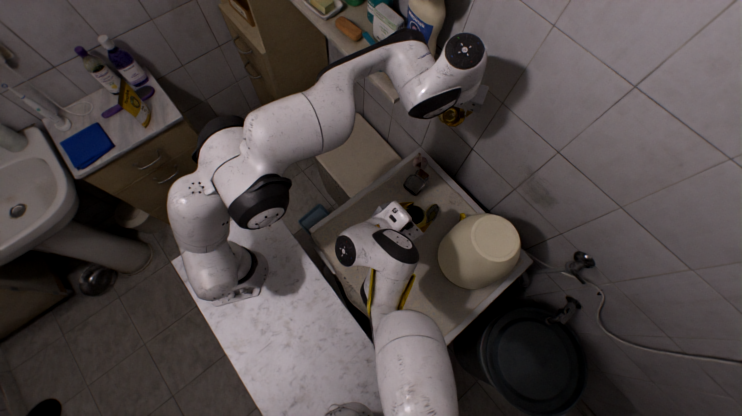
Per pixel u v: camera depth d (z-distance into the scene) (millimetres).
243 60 1693
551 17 661
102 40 1187
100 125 1311
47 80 1239
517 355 1287
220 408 1705
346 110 541
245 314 1069
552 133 830
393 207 778
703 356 878
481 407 1731
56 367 1756
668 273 808
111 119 1324
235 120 574
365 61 602
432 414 375
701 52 513
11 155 1270
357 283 1102
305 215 2046
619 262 914
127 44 1325
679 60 541
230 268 769
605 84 656
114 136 1297
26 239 1180
